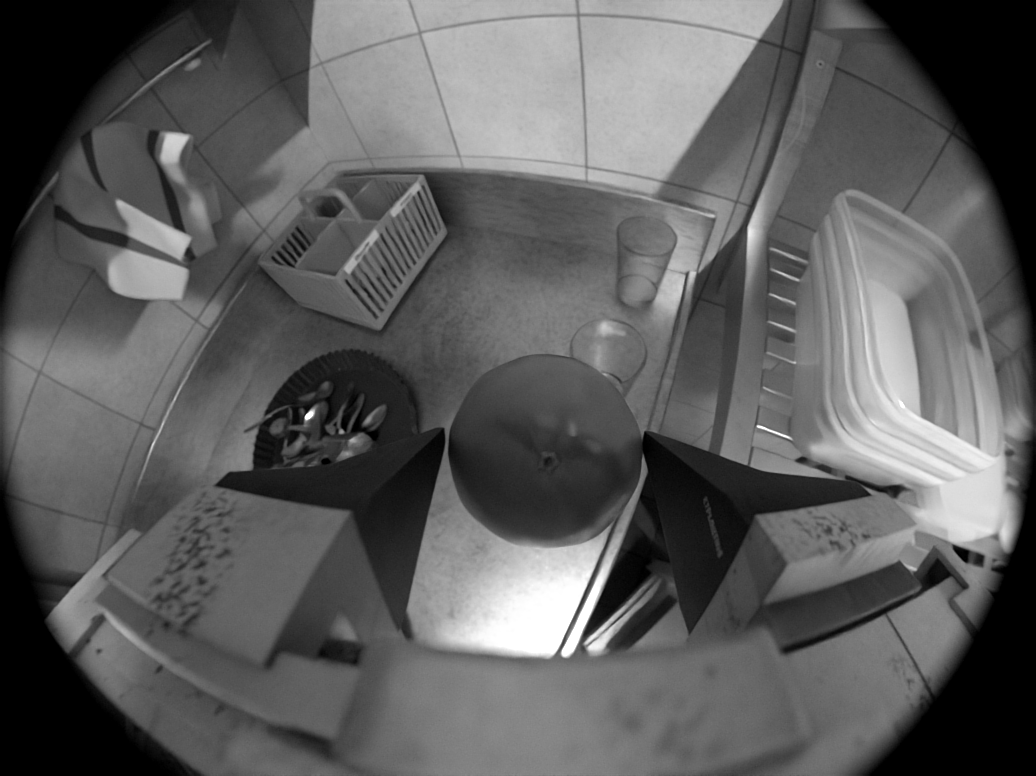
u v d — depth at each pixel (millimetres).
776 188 284
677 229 410
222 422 501
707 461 76
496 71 314
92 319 261
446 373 470
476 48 290
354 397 476
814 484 56
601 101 309
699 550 64
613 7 203
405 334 510
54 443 223
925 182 164
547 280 508
